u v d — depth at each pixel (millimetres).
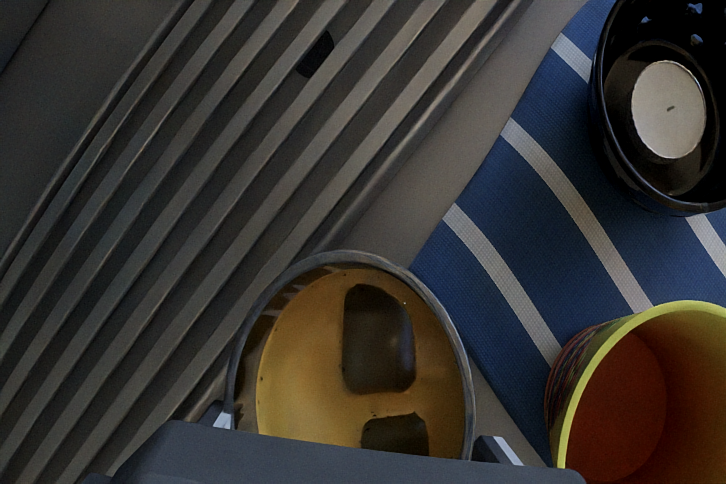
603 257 308
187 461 116
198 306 323
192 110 351
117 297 332
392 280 191
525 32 325
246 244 320
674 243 302
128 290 334
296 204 336
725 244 297
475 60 309
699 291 298
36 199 371
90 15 374
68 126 371
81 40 374
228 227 341
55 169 370
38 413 336
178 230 347
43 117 375
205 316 340
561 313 310
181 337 323
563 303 310
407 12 333
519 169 319
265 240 337
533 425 308
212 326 339
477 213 321
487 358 314
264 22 328
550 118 317
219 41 332
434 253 323
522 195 318
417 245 327
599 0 317
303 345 197
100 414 347
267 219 319
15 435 338
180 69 355
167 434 124
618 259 307
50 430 334
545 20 323
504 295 316
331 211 316
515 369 311
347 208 312
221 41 332
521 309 314
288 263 316
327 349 195
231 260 321
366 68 335
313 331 197
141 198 333
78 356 334
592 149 312
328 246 316
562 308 310
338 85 337
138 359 345
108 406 347
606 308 306
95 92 369
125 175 338
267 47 346
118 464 324
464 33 309
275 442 129
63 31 377
